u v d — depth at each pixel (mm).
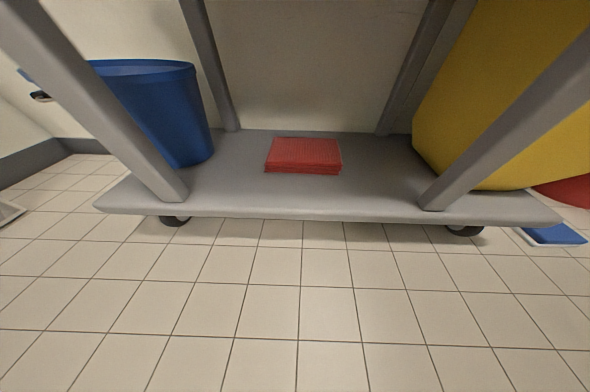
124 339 296
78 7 383
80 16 395
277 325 315
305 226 477
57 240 430
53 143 661
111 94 193
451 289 366
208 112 569
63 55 154
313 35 409
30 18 134
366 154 471
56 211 498
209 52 391
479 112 282
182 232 455
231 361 279
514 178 311
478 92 286
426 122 406
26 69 153
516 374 275
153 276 373
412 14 377
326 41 417
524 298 356
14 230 449
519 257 422
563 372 278
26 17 133
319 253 419
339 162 386
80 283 359
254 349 290
